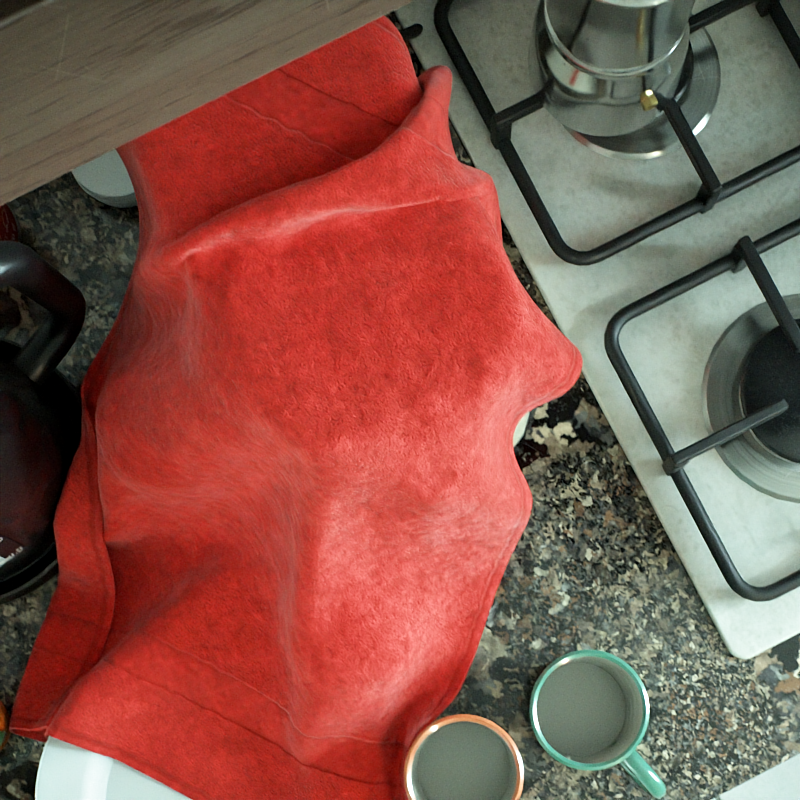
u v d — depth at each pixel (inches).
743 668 36.22
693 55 36.61
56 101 12.20
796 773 71.40
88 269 37.32
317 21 13.10
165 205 29.67
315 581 31.95
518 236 37.10
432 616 33.41
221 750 35.15
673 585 36.44
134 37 11.86
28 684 36.02
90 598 36.18
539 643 36.31
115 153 36.60
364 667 32.85
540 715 35.90
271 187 29.67
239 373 29.45
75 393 36.11
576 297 36.94
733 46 37.57
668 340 36.82
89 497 34.61
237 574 34.66
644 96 33.68
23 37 11.09
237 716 35.11
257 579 34.52
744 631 36.08
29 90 11.84
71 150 13.13
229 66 13.09
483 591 33.55
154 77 12.62
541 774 35.99
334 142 29.80
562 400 36.92
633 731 33.67
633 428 36.60
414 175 29.09
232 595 34.72
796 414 35.57
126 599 36.34
